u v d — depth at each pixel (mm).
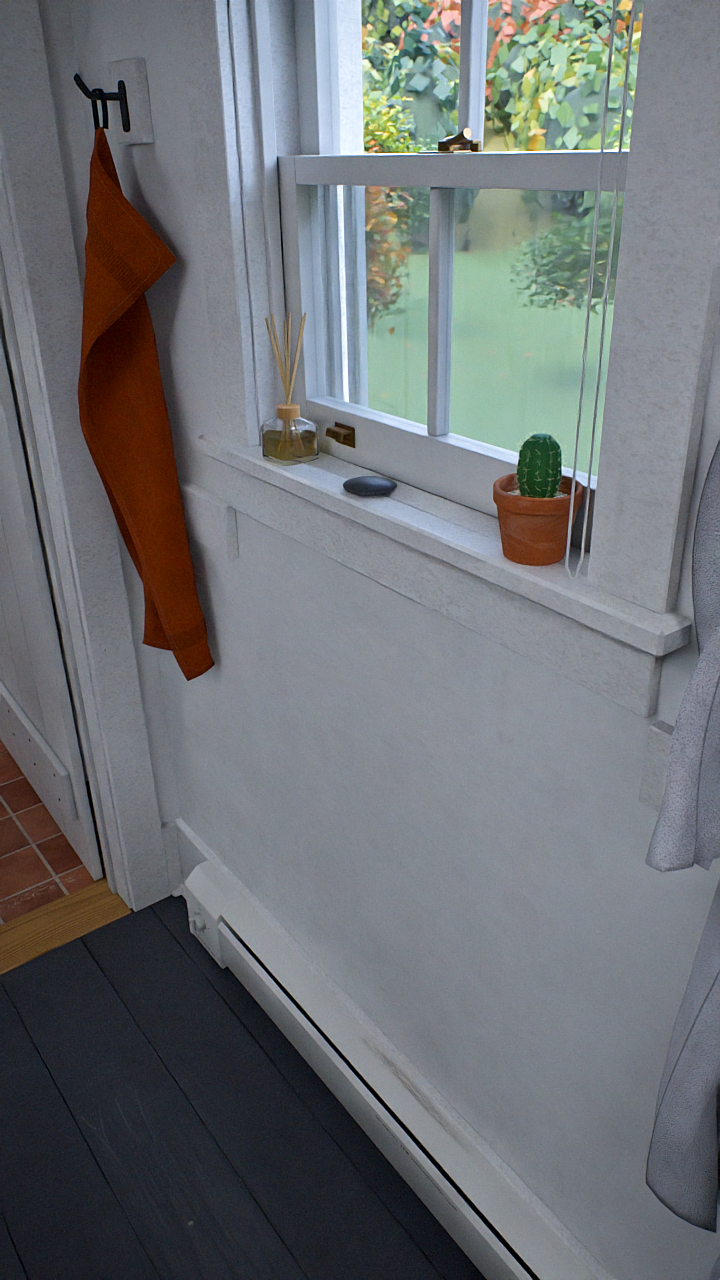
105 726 1942
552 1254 1301
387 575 1193
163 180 1387
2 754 2754
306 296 1284
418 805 1325
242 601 1584
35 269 1549
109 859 2175
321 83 1189
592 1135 1219
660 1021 1050
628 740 964
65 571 1822
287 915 1826
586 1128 1225
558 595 919
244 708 1705
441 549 1044
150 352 1482
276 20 1176
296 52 1200
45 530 1814
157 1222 1543
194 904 2003
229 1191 1585
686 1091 898
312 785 1574
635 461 832
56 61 1477
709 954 827
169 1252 1501
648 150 737
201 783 1994
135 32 1329
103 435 1550
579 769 1035
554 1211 1350
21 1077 1790
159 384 1506
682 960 994
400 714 1293
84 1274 1475
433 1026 1480
